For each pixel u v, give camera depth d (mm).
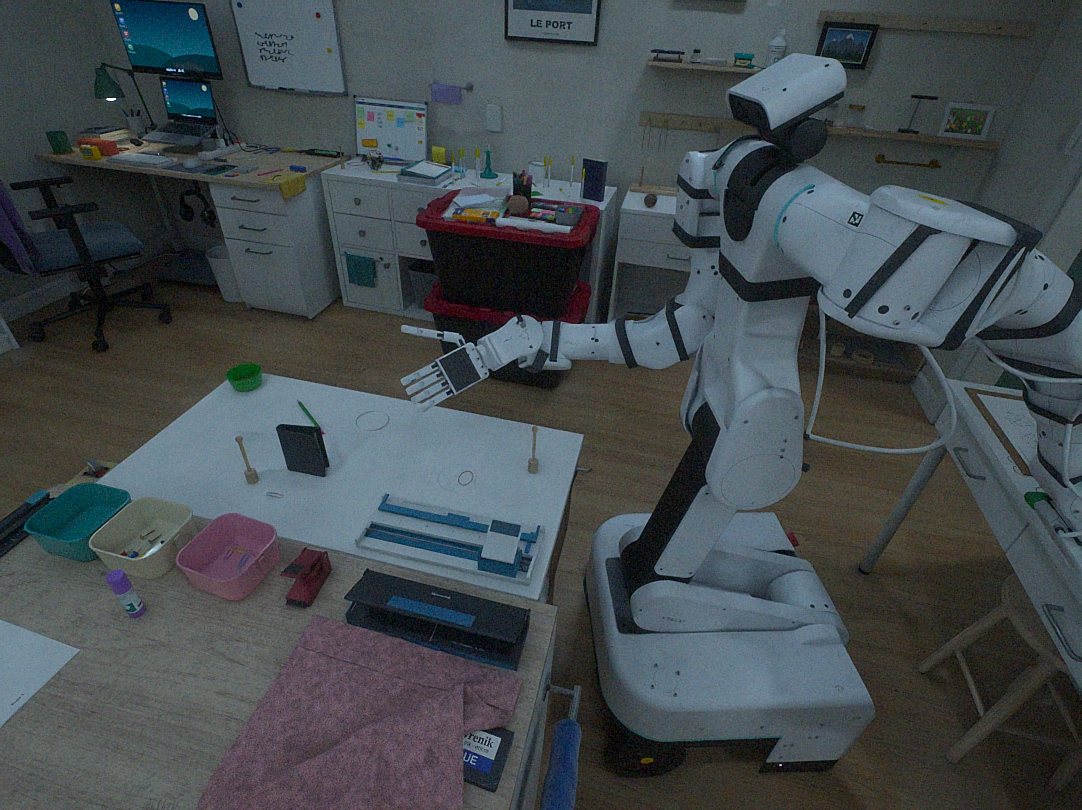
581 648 1577
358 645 763
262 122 3153
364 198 2792
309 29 2805
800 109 651
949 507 2105
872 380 2816
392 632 773
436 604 761
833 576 1821
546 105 2749
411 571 875
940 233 531
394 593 772
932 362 655
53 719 677
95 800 613
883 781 1339
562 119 2767
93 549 815
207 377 2562
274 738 668
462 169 2910
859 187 2622
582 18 2505
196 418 1184
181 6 2672
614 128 2733
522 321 1093
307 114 3064
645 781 1315
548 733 1390
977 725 1315
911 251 537
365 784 617
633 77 2593
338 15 2748
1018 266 546
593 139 2784
